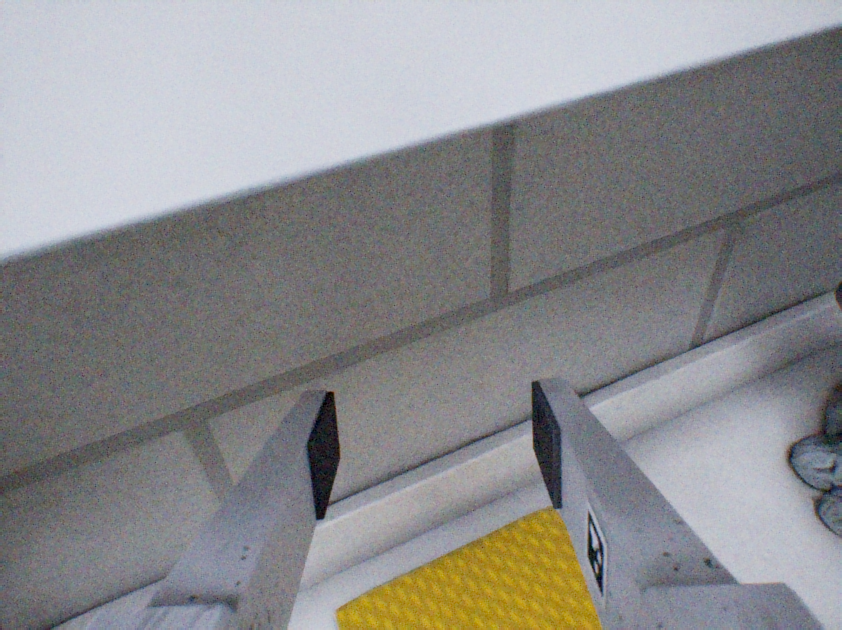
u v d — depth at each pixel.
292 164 0.058
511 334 0.487
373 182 0.353
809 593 0.511
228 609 0.093
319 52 0.053
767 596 0.088
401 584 0.527
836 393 0.588
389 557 0.555
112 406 0.368
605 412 0.577
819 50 0.441
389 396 0.469
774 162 0.495
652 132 0.420
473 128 0.065
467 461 0.530
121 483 0.407
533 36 0.061
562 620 0.498
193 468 0.427
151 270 0.327
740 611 0.086
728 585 0.090
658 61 0.070
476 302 0.449
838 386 0.599
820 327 0.662
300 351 0.405
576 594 0.512
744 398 0.660
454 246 0.407
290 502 0.134
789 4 0.073
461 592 0.519
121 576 0.460
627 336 0.558
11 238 0.052
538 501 0.586
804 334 0.656
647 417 0.619
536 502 0.586
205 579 0.105
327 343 0.411
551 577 0.523
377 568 0.549
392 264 0.394
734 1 0.069
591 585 0.128
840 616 0.497
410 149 0.064
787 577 0.521
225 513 0.123
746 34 0.073
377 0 0.053
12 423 0.347
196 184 0.056
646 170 0.439
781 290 0.624
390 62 0.057
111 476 0.400
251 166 0.057
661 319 0.565
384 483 0.519
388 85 0.058
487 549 0.545
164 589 0.103
